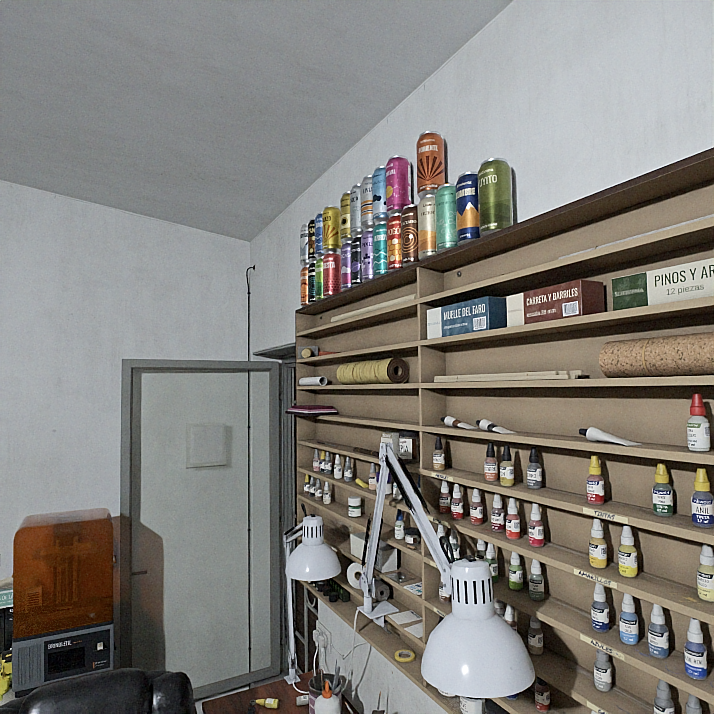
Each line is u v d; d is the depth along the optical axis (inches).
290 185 79.06
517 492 35.41
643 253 29.44
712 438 26.84
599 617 30.44
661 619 27.40
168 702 48.22
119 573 92.66
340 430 67.19
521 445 39.01
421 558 45.45
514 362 39.83
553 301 33.24
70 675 71.25
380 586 54.00
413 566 51.62
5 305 86.57
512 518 36.95
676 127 28.94
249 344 106.90
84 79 56.60
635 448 27.73
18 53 52.90
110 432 93.37
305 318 74.91
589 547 31.21
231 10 44.65
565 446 31.89
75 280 91.98
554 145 36.84
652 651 27.46
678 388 28.52
